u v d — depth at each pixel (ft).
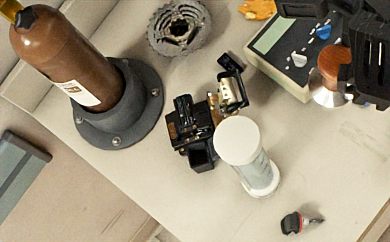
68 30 2.248
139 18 3.069
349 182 2.436
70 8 2.921
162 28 2.892
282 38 2.511
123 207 5.129
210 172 2.754
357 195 2.411
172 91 2.911
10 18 2.076
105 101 2.739
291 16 1.454
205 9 2.760
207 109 2.648
